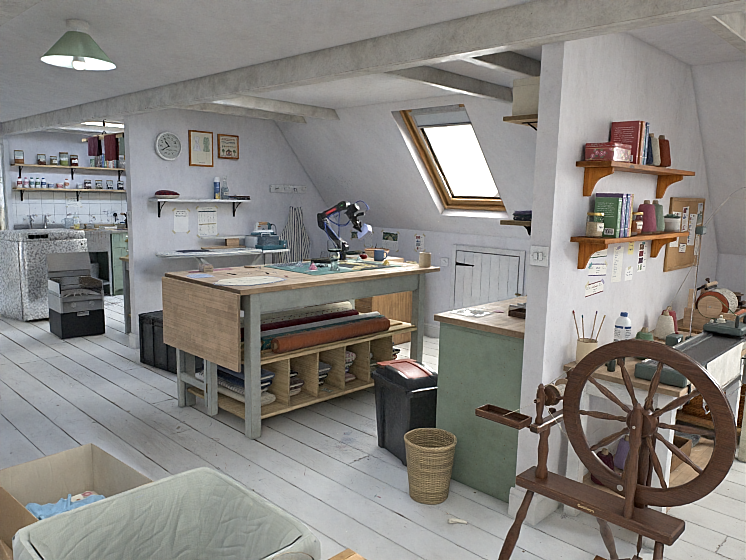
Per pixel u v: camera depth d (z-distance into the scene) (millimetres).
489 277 5728
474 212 5672
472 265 5850
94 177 8420
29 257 6388
